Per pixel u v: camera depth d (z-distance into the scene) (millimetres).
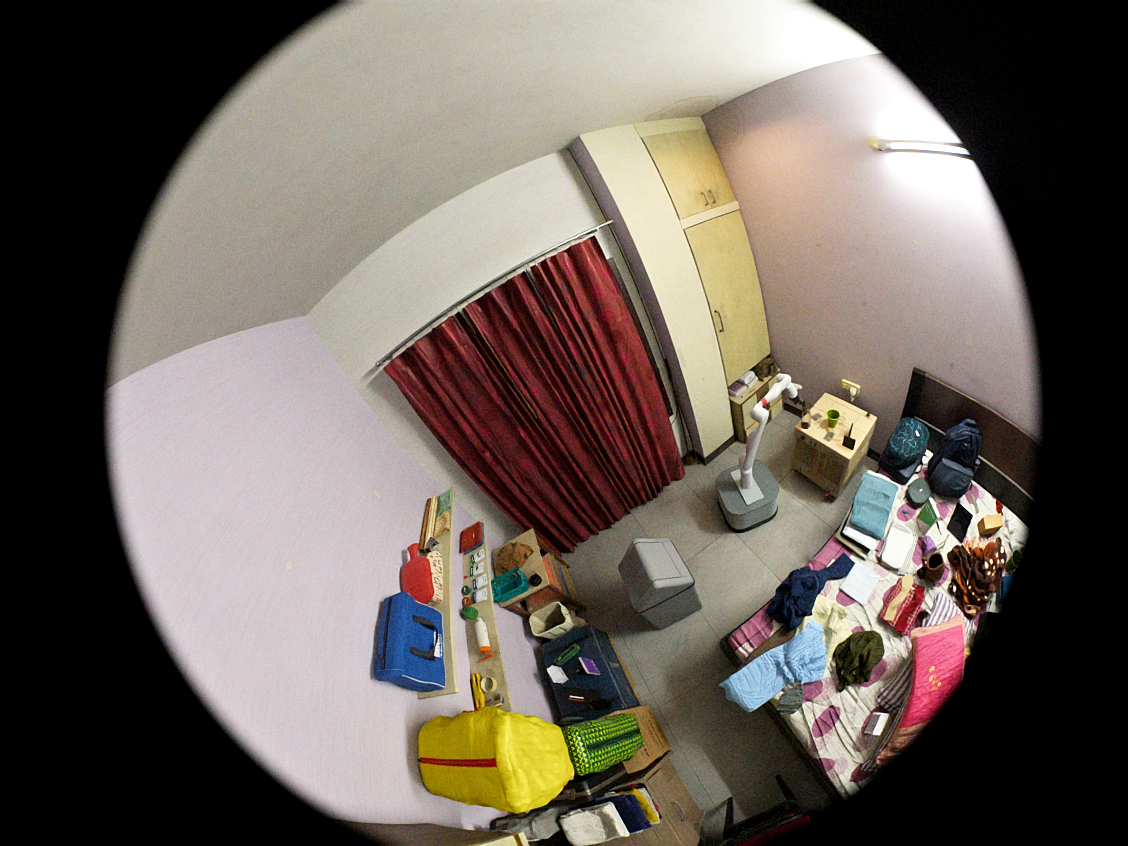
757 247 1789
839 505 1533
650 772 549
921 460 890
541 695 1246
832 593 879
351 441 1293
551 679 1311
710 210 1620
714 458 2624
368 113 324
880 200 625
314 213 552
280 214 406
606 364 1933
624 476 2409
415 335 1471
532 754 353
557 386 1902
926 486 765
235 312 539
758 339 2234
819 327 1653
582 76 576
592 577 2254
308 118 196
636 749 621
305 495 801
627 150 1305
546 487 2201
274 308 827
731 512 1821
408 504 1517
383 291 1407
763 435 2495
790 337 2023
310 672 355
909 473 896
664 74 631
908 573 608
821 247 1242
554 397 1908
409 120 459
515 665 1314
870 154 481
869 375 1355
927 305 665
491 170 1211
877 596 677
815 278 1446
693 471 2647
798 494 1841
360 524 1040
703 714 980
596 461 2212
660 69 585
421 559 1085
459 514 2059
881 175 512
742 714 857
